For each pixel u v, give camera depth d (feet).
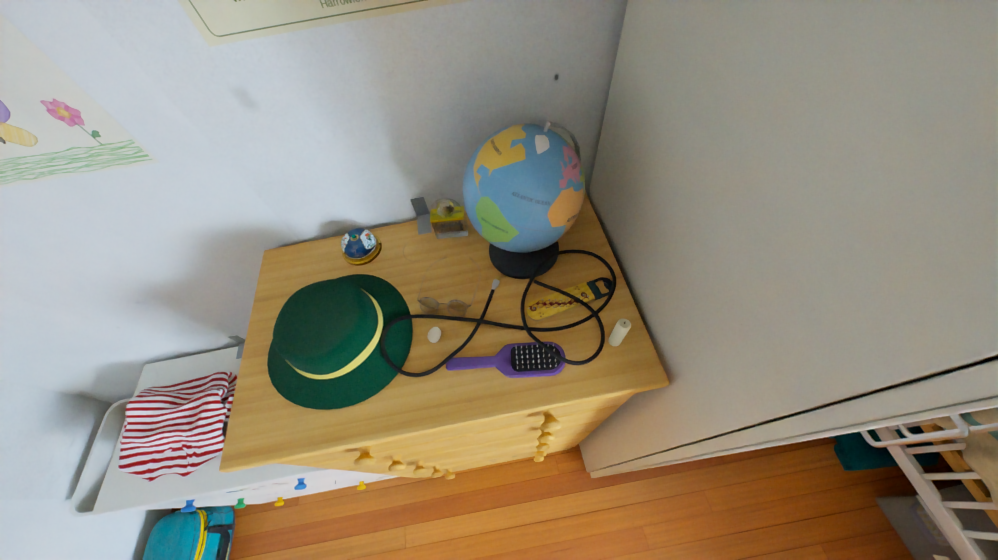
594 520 4.561
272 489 3.684
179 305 2.968
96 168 1.840
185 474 3.050
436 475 3.711
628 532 4.463
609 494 4.688
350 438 1.792
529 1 1.534
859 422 0.888
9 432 3.503
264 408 1.917
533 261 2.170
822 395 0.967
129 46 1.436
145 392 3.321
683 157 1.371
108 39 1.406
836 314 0.883
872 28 0.696
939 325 0.682
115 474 3.122
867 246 0.782
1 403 3.487
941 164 0.634
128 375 3.896
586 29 1.667
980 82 0.569
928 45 0.621
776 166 0.970
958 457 3.264
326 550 4.689
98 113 1.622
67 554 3.756
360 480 4.407
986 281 0.606
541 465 4.941
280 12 1.418
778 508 4.433
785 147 0.932
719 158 1.180
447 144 2.074
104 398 4.307
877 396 0.830
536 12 1.574
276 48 1.526
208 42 1.457
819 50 0.802
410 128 1.948
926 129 0.645
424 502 4.856
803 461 4.657
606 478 4.784
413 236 2.431
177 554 4.212
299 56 1.566
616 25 1.674
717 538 4.345
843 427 0.935
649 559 4.308
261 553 4.746
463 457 3.543
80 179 1.882
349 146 1.980
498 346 1.962
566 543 4.470
